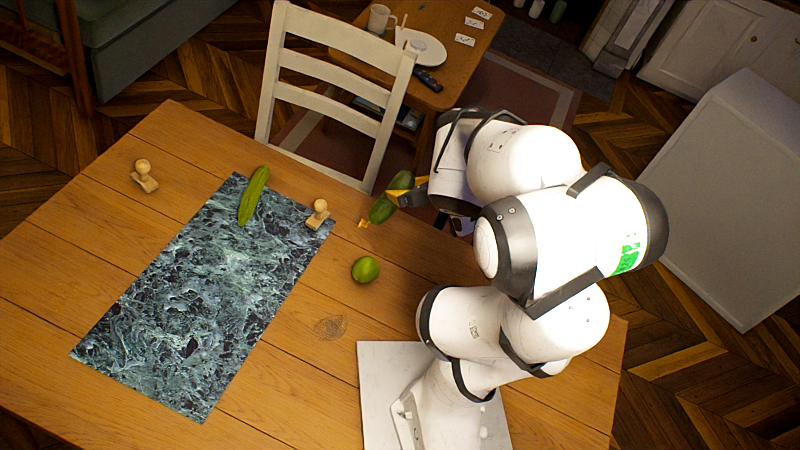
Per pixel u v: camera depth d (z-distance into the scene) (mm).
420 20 2672
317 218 1414
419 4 2752
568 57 3638
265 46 2977
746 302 2541
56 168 2235
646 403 2258
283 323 1252
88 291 1188
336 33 1631
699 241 2583
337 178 1938
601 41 3583
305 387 1180
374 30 2487
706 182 2453
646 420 2211
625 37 3443
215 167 1461
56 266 1203
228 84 2743
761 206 2332
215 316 1222
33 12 2192
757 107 2290
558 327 671
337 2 3373
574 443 1252
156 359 1139
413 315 1345
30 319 1126
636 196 653
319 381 1195
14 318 1120
